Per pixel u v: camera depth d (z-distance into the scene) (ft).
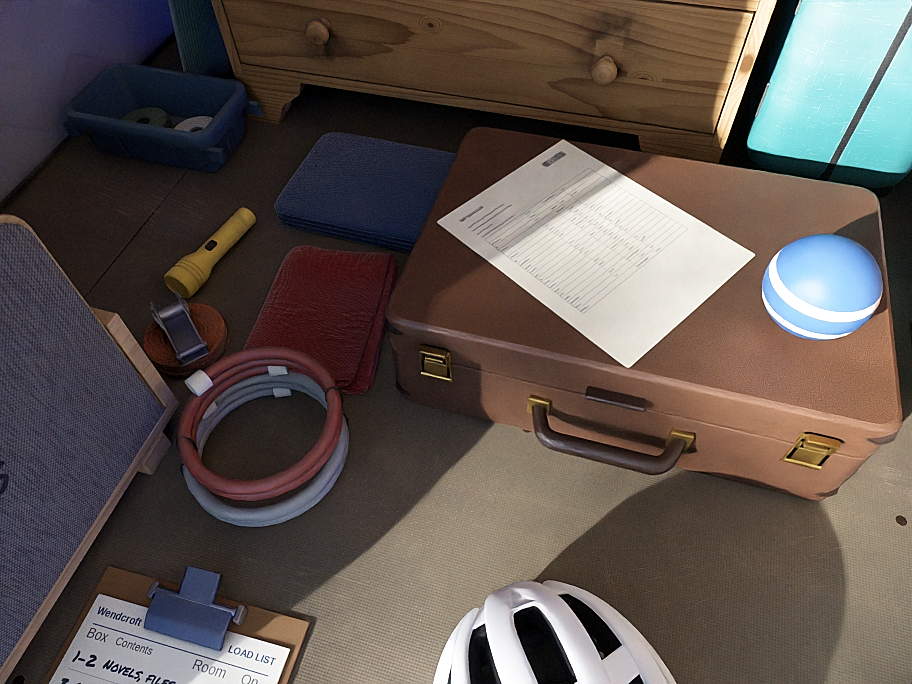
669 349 2.139
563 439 2.257
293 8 3.161
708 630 2.125
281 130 3.741
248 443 2.572
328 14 3.132
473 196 2.596
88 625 2.167
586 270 2.348
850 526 2.312
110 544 2.349
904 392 2.623
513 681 1.625
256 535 2.353
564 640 1.680
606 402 2.167
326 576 2.261
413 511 2.389
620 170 2.662
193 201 3.409
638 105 3.036
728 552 2.271
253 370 2.507
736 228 2.452
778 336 2.157
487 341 2.185
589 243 2.425
